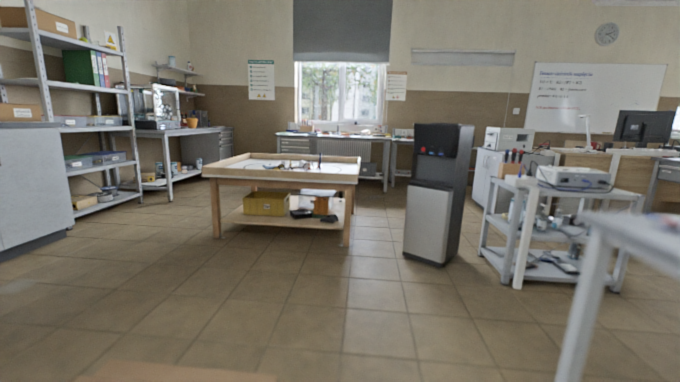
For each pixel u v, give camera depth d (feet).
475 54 14.871
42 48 8.807
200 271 6.536
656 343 4.809
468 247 8.276
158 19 13.541
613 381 4.060
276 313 5.227
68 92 9.639
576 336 2.903
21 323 4.778
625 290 6.351
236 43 15.755
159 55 13.725
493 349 4.563
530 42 14.606
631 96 14.712
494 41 14.727
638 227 2.431
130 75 12.114
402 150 16.247
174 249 7.565
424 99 15.584
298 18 15.198
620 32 14.200
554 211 10.419
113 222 9.238
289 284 6.146
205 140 15.211
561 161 10.186
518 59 14.812
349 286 6.147
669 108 14.729
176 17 14.783
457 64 15.013
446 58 15.020
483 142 15.807
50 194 7.360
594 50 14.453
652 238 2.196
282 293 5.825
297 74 16.234
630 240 2.275
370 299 5.727
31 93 8.580
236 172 7.692
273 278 6.353
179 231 8.710
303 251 7.683
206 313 5.164
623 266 6.080
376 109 16.332
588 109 14.999
